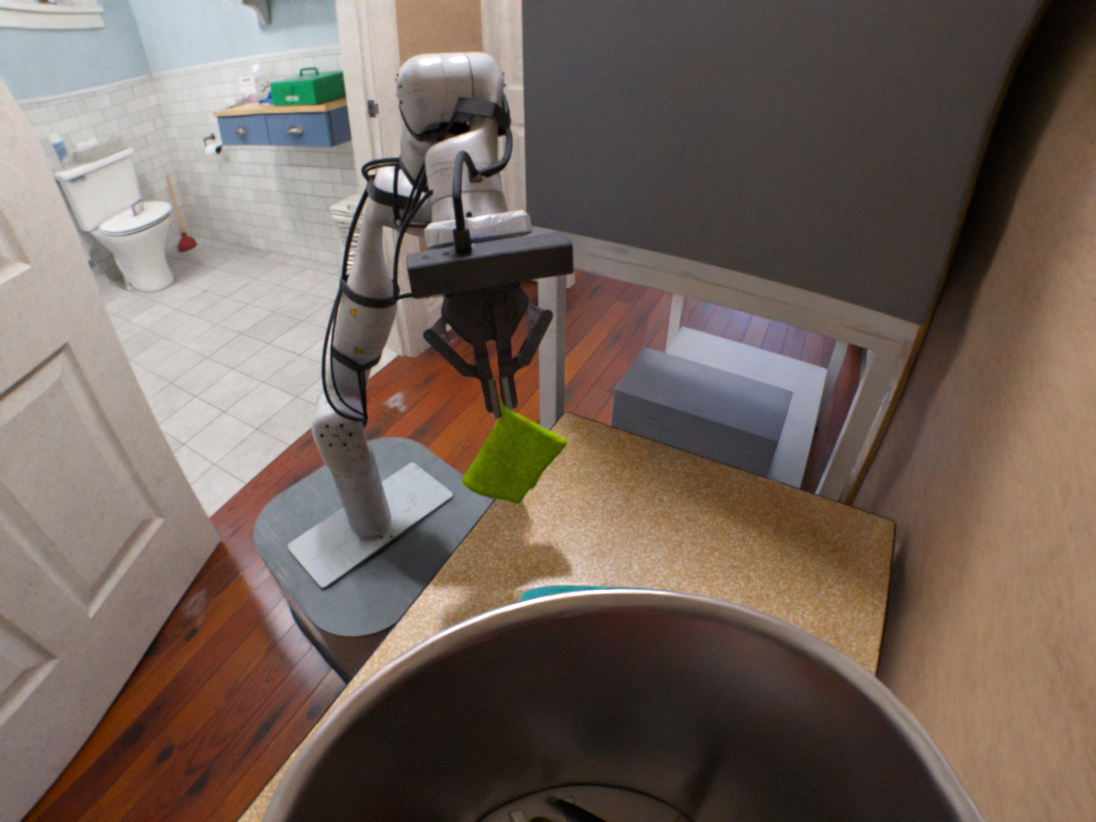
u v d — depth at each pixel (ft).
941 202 1.877
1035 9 1.406
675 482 2.394
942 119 1.699
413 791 0.939
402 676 0.735
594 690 1.011
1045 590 0.957
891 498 2.695
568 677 0.962
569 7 2.143
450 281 1.389
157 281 9.107
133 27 8.259
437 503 4.104
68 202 8.408
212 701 3.807
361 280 2.766
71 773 3.234
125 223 8.167
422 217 2.583
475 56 1.623
